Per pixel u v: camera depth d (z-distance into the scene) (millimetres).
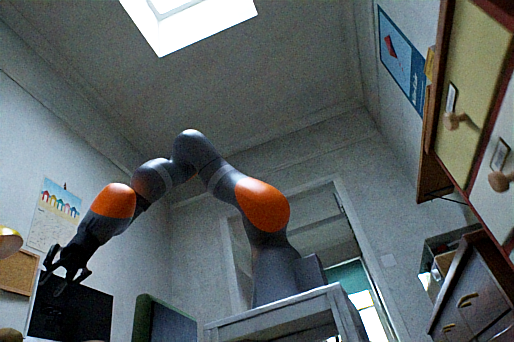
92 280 1967
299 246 5639
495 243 613
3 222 1564
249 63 2685
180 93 2784
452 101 572
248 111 3080
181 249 2964
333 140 3078
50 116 2125
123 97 2710
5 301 1443
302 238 5418
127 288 2242
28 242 1648
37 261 1641
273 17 2423
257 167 3192
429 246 2322
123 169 2703
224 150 3405
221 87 2815
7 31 2032
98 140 2536
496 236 599
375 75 2437
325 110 3241
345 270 5449
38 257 1654
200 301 2643
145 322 1048
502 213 549
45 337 1367
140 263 2485
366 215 2588
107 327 1708
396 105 2262
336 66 2870
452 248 2216
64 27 2205
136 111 2842
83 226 995
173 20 2746
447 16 485
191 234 3017
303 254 5773
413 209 2497
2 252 1184
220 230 2941
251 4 2485
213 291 2653
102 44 2341
